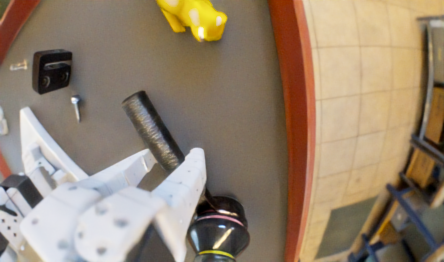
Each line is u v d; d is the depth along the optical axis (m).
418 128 0.819
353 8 0.601
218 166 0.131
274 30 0.089
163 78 0.105
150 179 0.145
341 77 0.785
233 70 0.099
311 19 0.678
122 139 0.129
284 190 0.137
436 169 0.623
